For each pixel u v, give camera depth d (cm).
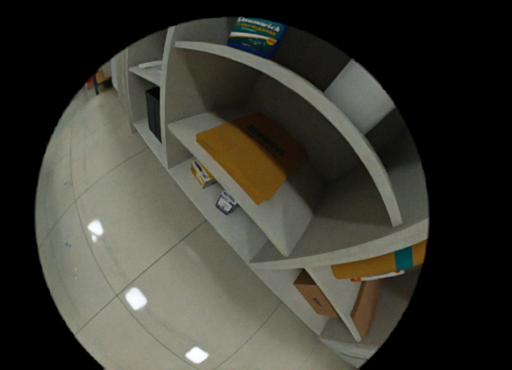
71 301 26.8
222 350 46.8
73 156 48.7
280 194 39.5
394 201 8.8
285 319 61.2
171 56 15.4
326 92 13.7
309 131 43.4
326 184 51.6
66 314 20.7
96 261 42.6
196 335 47.0
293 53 22.5
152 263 53.0
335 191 39.8
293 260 31.1
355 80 7.4
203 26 9.6
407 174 9.7
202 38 13.6
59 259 30.8
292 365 49.3
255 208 35.0
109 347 27.1
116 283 43.6
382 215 13.6
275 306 62.6
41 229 25.8
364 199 21.3
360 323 26.7
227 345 48.5
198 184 60.7
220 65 26.0
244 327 54.4
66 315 20.3
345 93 10.4
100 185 53.8
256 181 33.5
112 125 67.1
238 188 35.5
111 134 64.8
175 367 35.9
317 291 46.2
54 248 30.3
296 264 31.1
